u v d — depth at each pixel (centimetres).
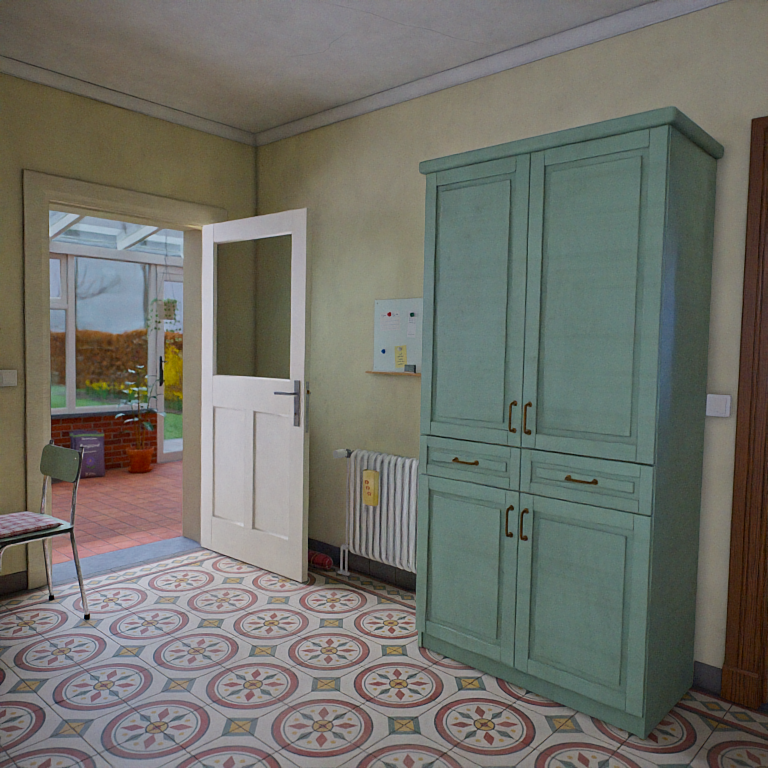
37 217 340.1
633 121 215.4
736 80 244.8
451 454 272.4
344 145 384.5
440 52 307.5
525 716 236.3
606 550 228.4
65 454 313.1
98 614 316.8
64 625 303.7
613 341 224.6
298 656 278.2
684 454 238.6
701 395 249.5
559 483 240.6
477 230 260.6
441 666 272.0
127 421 659.6
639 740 223.1
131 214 381.7
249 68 329.8
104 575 369.6
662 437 220.9
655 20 263.2
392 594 350.1
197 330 428.4
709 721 235.5
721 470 252.1
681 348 230.2
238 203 432.1
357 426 383.7
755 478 242.8
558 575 241.0
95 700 240.9
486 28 283.6
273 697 245.6
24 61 327.0
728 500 250.7
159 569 381.3
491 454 258.8
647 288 216.2
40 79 337.8
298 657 277.3
